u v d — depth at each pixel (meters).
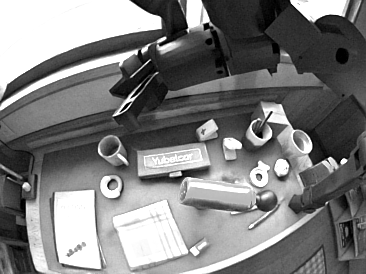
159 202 0.409
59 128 0.460
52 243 0.295
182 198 0.269
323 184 0.253
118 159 0.432
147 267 0.308
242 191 0.258
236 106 0.631
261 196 0.266
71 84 0.335
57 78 0.307
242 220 0.390
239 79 0.513
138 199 0.416
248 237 0.361
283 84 0.592
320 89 0.691
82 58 0.348
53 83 0.305
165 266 0.316
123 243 0.336
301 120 1.071
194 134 0.545
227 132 0.555
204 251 0.343
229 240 0.359
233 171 0.474
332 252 0.708
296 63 0.077
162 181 0.450
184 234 0.369
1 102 0.274
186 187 0.269
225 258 0.330
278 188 0.441
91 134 0.528
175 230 0.369
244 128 0.569
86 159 0.472
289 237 0.913
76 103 0.407
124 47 0.369
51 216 0.342
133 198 0.416
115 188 0.428
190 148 0.476
